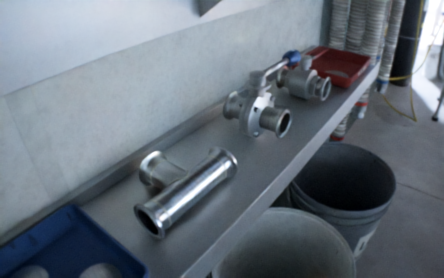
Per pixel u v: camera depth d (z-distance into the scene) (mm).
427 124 1735
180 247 340
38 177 345
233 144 508
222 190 418
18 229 332
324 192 1084
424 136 1628
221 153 415
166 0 402
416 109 1894
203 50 518
